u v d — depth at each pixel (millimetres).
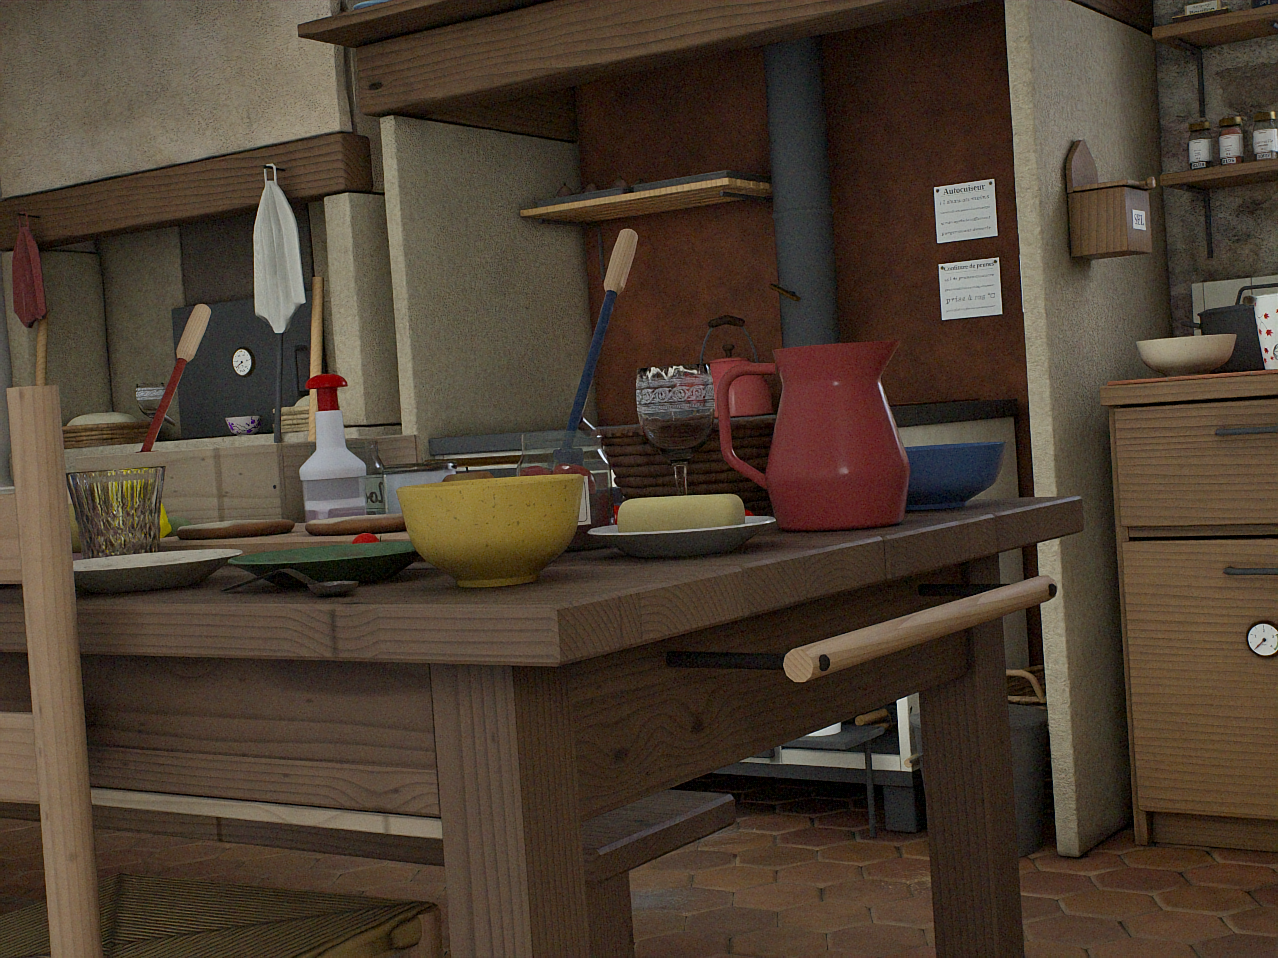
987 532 1588
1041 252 3217
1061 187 3304
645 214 4568
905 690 1633
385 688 1203
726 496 1363
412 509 1188
